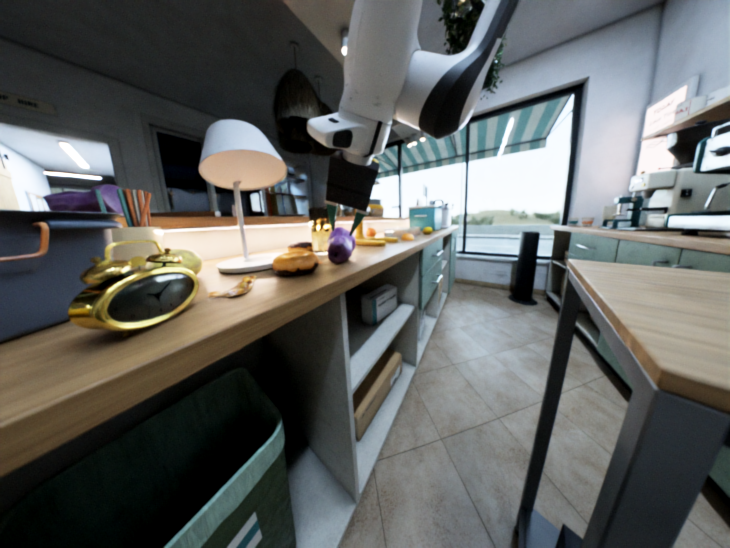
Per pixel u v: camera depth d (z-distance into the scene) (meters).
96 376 0.114
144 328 0.172
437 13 1.348
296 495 0.498
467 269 2.427
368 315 0.761
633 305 0.159
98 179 5.064
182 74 1.781
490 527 0.477
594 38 1.470
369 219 1.271
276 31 1.436
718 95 0.836
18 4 1.093
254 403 0.447
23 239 0.155
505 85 1.887
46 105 1.453
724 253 0.483
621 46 1.393
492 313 1.660
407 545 0.456
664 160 1.200
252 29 1.406
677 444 0.090
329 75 1.935
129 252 0.309
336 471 0.521
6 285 0.149
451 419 0.777
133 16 1.238
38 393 0.100
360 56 0.186
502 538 0.457
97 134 1.691
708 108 0.811
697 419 0.085
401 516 0.508
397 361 0.878
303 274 0.357
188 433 0.395
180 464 0.381
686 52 1.095
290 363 0.587
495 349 1.195
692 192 0.804
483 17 0.197
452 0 0.874
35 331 0.165
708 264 0.532
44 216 0.164
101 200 0.308
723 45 0.912
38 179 2.913
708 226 0.612
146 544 0.332
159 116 2.057
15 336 0.153
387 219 1.520
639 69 1.360
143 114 1.949
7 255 0.148
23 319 0.157
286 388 0.651
